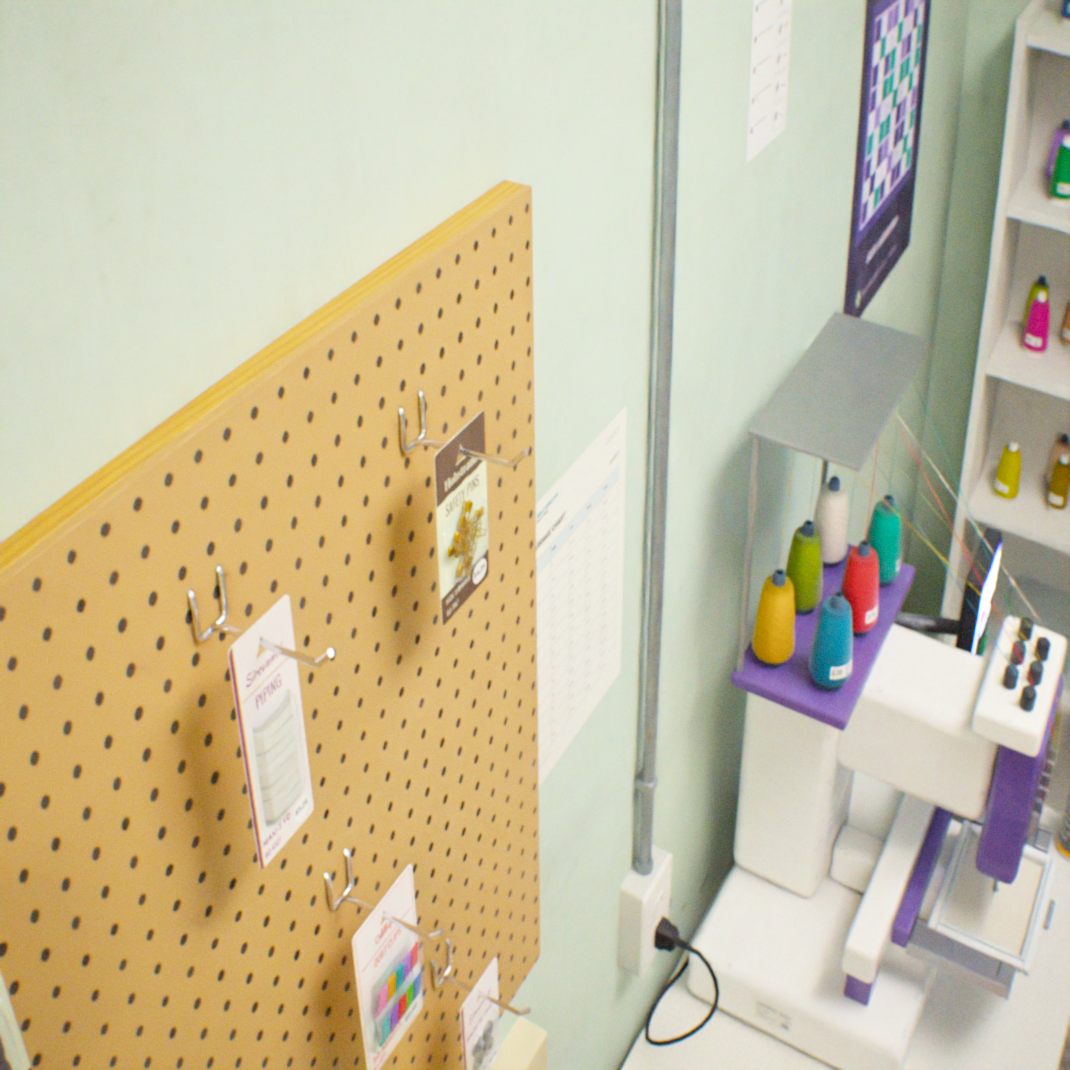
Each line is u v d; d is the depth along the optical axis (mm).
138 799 736
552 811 1382
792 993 1743
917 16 2101
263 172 762
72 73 616
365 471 878
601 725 1456
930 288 2648
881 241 2167
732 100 1414
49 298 636
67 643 660
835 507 1790
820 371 1621
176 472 710
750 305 1611
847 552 1864
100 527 665
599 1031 1701
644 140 1231
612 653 1436
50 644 649
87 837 703
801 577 1721
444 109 919
